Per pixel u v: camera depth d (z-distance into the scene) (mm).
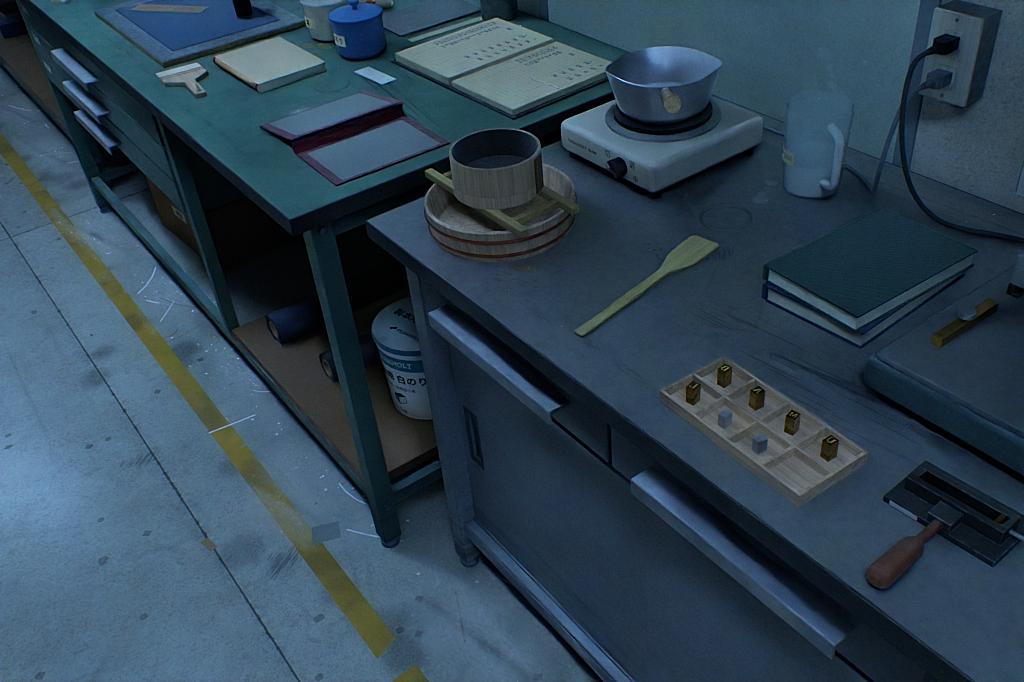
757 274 1320
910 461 1027
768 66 1657
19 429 2451
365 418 1828
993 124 1370
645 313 1271
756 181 1519
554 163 1623
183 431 2393
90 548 2114
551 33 2038
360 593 1955
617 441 1237
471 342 1419
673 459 1065
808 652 1109
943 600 889
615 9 1914
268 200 1559
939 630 865
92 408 2493
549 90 1770
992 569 912
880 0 1433
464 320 1464
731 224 1426
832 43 1532
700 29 1750
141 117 2216
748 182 1519
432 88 1862
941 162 1462
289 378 2264
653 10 1828
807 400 1114
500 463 1687
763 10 1616
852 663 1024
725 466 1042
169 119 1848
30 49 4203
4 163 3698
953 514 941
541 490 1590
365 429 1841
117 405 2494
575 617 1699
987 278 1270
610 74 1522
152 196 3392
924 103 1444
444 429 1747
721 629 1251
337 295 1660
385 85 1892
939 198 1434
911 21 1407
